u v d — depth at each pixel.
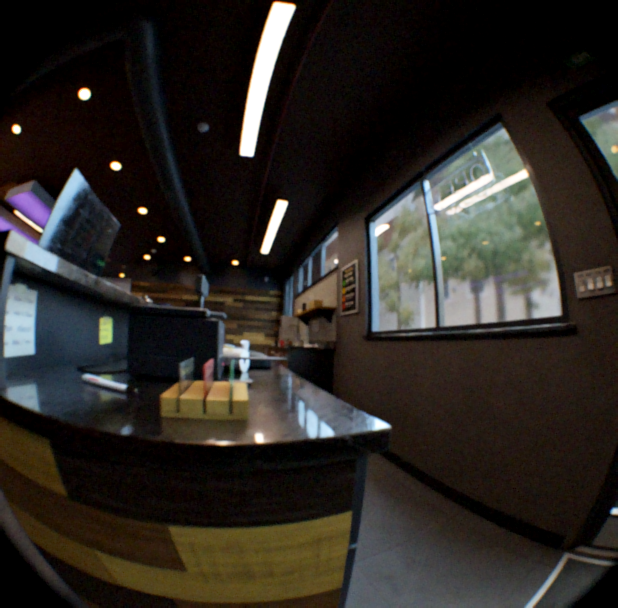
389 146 1.826
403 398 1.589
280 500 0.186
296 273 5.058
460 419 1.091
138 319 0.373
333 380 2.770
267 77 1.052
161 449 0.148
